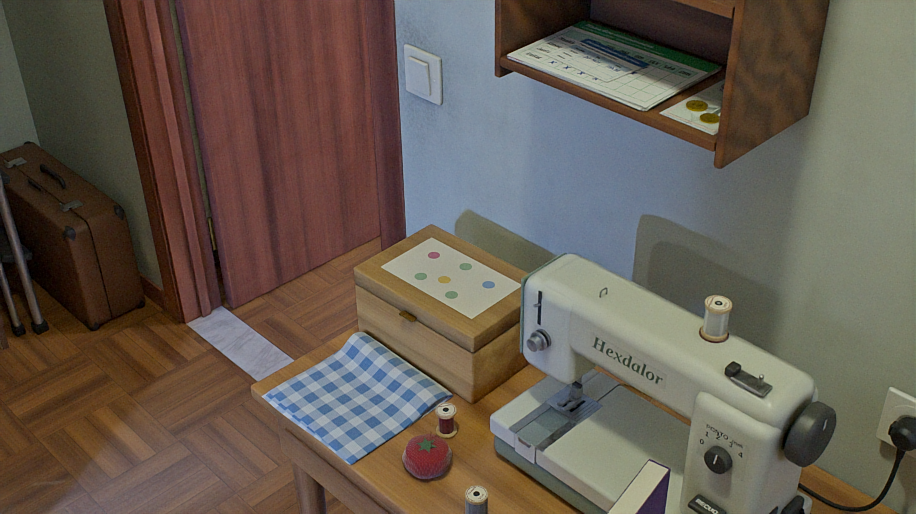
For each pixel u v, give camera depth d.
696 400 1.180
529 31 1.349
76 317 2.985
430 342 1.567
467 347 1.505
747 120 1.145
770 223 1.355
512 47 1.338
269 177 2.897
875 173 1.218
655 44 1.341
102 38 2.590
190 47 2.562
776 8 1.092
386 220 1.991
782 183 1.317
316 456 1.545
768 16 1.087
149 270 2.996
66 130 3.019
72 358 2.851
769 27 1.097
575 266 1.335
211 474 2.495
